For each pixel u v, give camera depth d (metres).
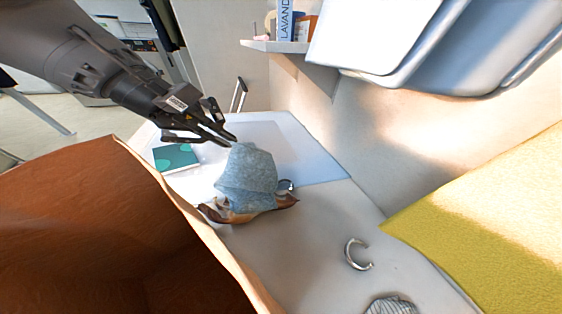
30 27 0.145
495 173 0.113
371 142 0.443
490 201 0.120
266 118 0.957
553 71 0.175
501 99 0.213
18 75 3.235
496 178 0.113
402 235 0.195
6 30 0.140
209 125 0.277
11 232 0.137
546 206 0.100
